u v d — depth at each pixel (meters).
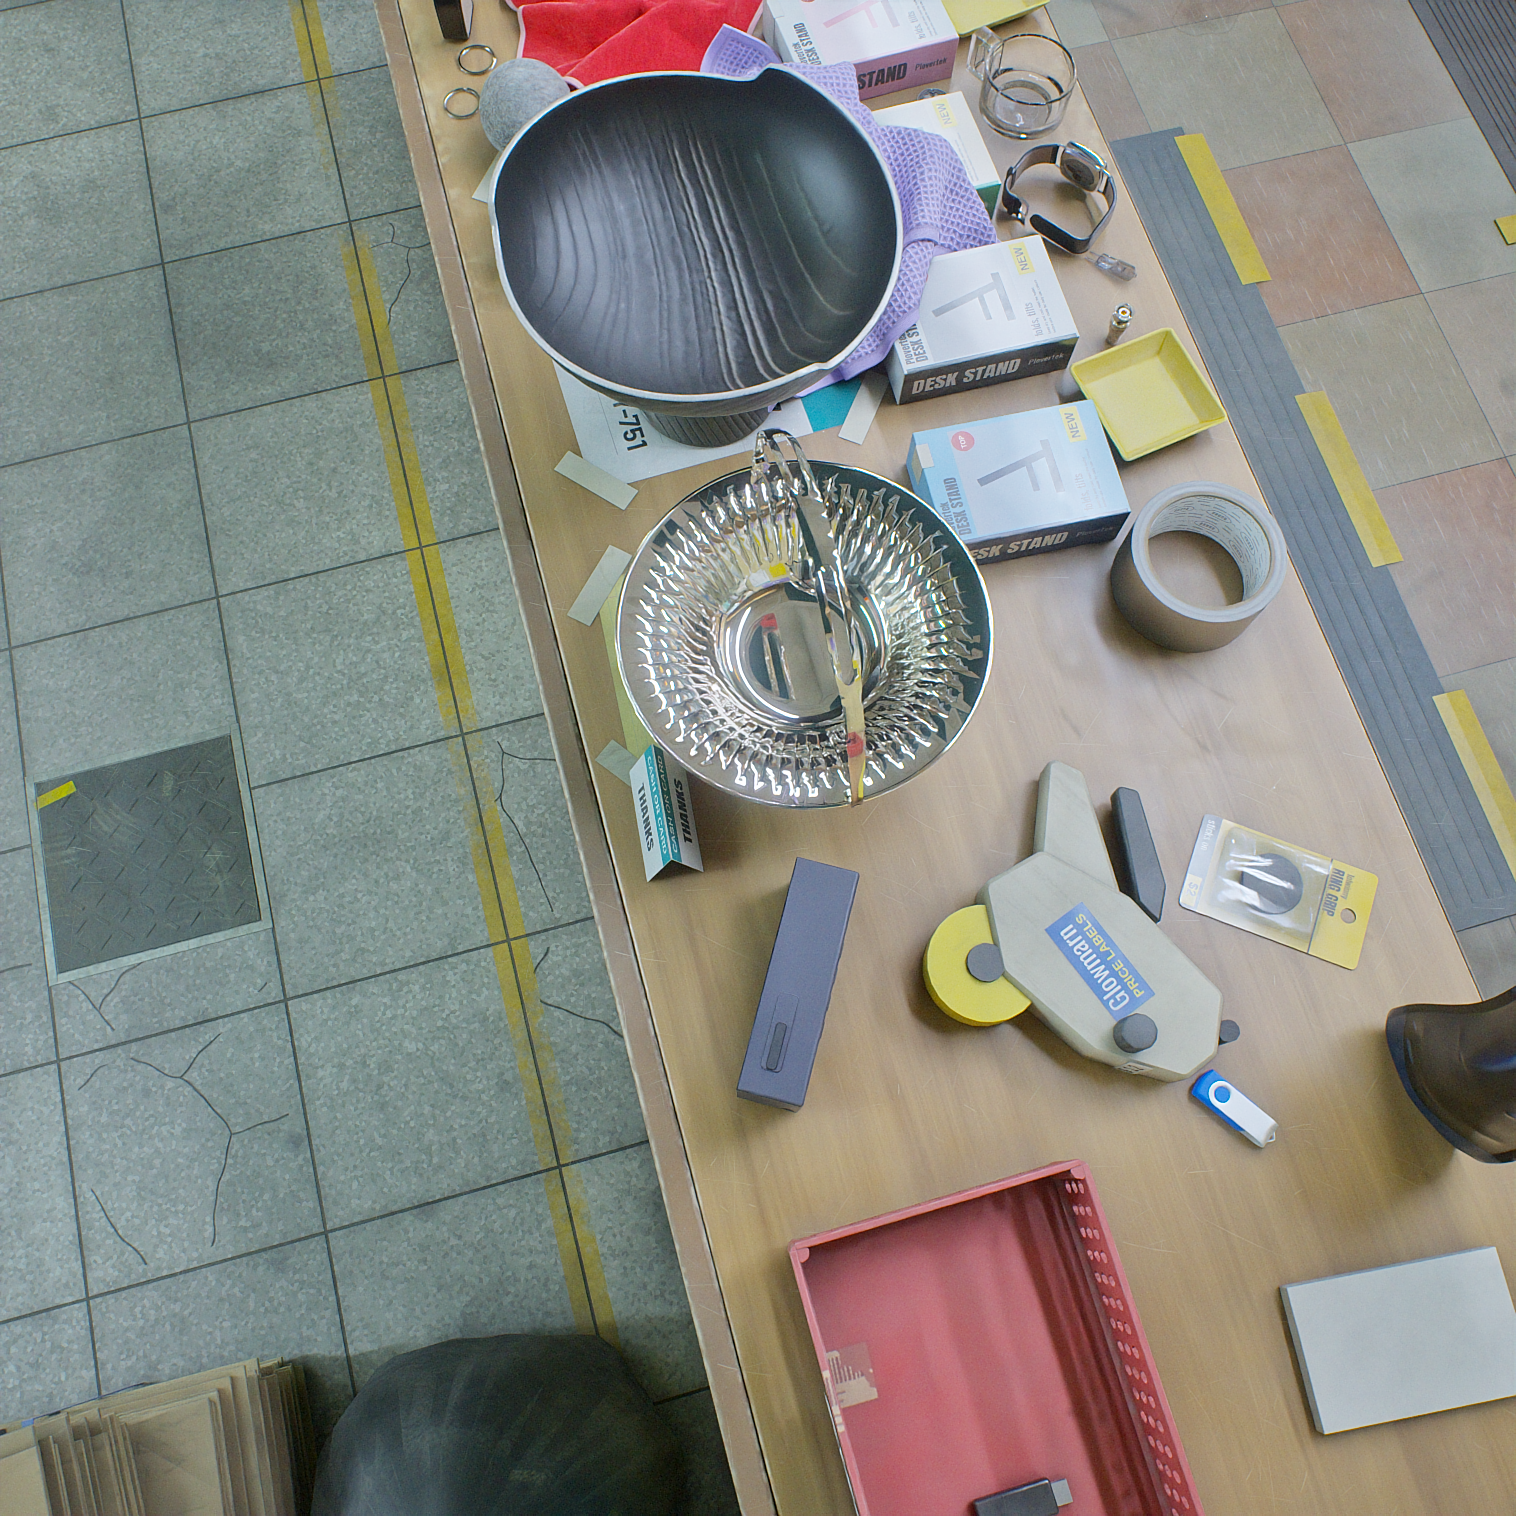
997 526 0.888
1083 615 0.912
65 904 1.773
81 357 2.032
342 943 1.762
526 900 1.782
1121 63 2.224
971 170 0.976
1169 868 0.859
